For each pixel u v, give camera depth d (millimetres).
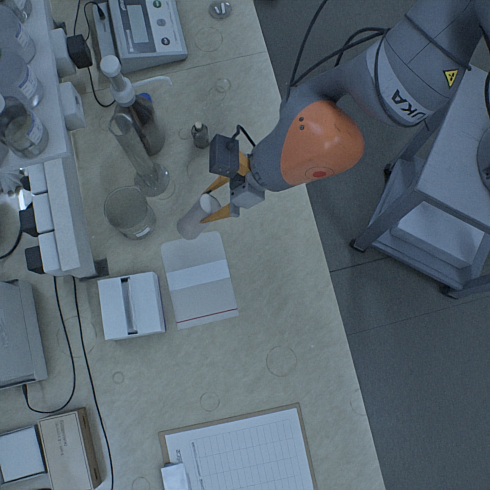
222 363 1148
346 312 1977
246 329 1162
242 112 1255
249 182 959
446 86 692
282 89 2140
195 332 1160
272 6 2212
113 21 1220
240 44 1288
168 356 1150
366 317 1974
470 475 1868
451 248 1697
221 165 895
